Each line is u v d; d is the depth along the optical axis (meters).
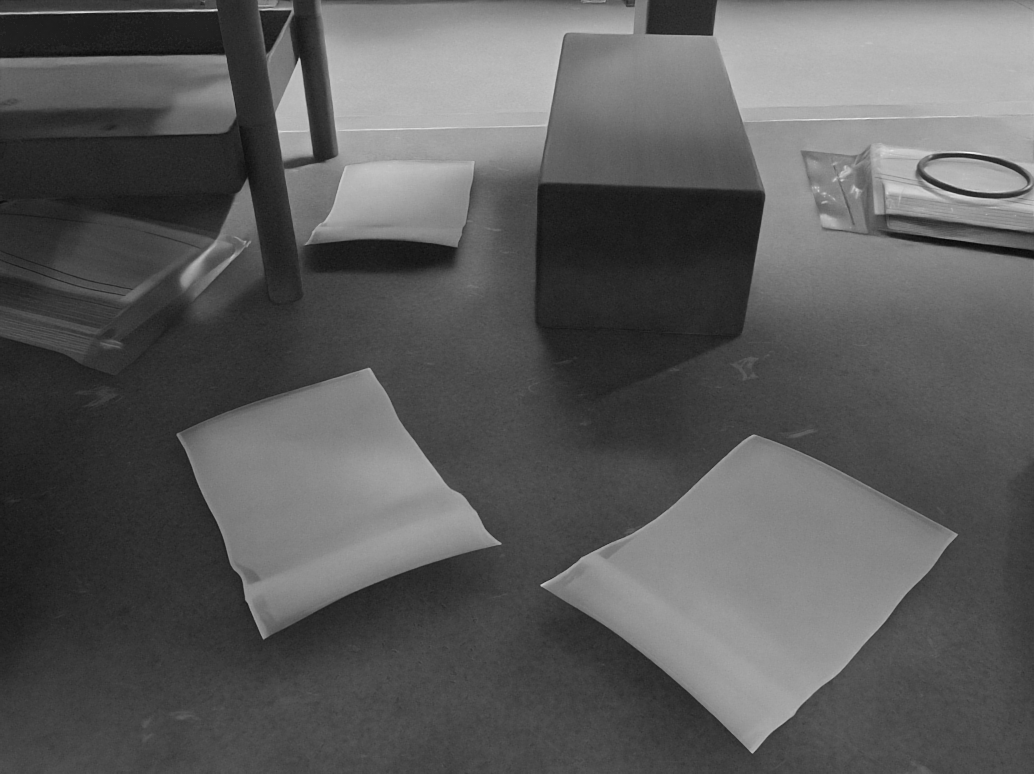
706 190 0.478
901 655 0.347
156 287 0.539
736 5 2.044
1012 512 0.410
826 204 0.669
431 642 0.351
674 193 0.479
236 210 0.665
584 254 0.503
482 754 0.313
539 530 0.400
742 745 0.316
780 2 2.067
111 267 0.562
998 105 0.871
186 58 0.701
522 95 1.541
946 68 1.668
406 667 0.342
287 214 0.530
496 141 0.776
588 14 1.978
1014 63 1.693
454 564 0.384
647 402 0.476
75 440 0.450
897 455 0.442
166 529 0.400
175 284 0.549
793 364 0.505
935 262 0.602
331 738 0.318
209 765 0.309
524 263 0.600
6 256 0.574
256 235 0.632
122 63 0.690
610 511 0.410
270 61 0.598
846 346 0.520
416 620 0.360
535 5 2.041
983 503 0.415
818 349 0.517
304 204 0.673
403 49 1.761
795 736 0.319
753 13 1.987
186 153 0.489
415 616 0.361
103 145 0.484
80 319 0.517
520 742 0.317
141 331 0.516
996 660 0.345
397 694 0.332
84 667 0.342
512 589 0.373
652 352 0.514
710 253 0.497
